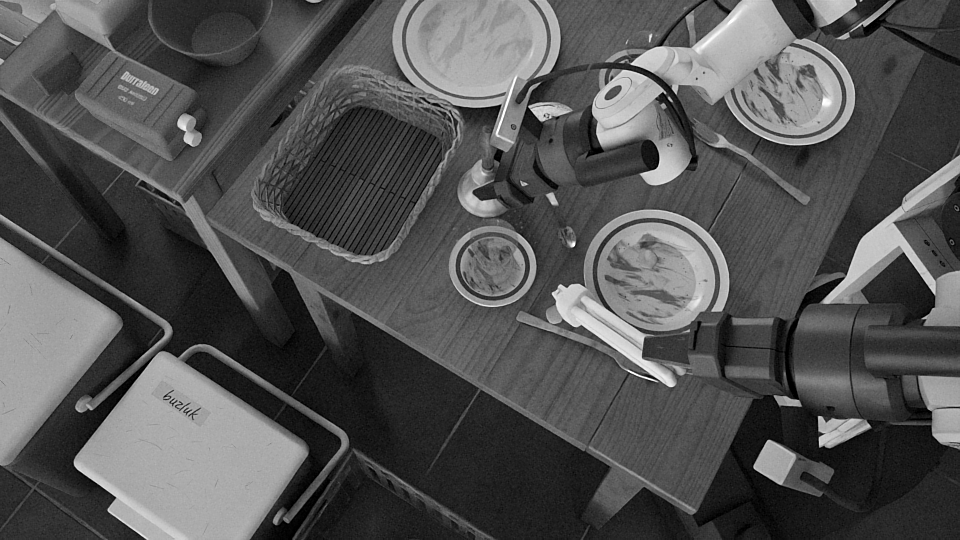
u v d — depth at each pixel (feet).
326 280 3.926
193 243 6.694
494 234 3.962
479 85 4.305
